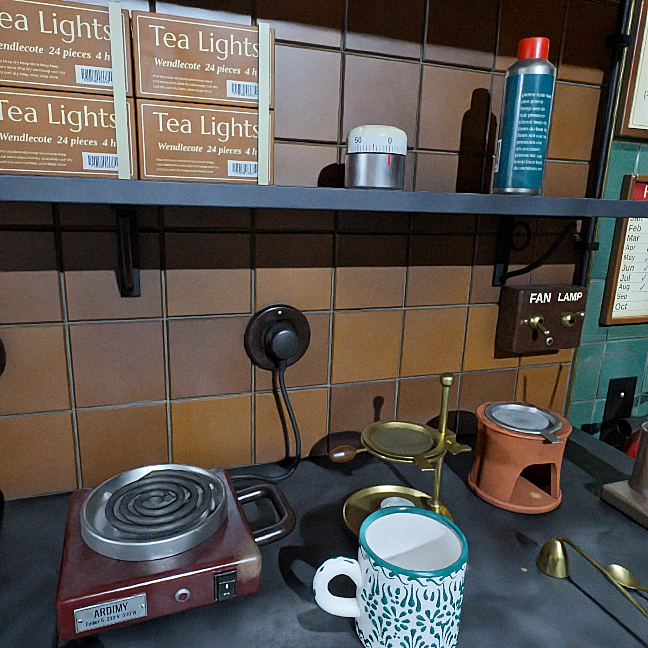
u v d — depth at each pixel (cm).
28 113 40.4
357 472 65.6
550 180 71.0
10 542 50.5
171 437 61.6
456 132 64.5
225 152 45.6
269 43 44.6
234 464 65.1
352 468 66.6
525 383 78.2
